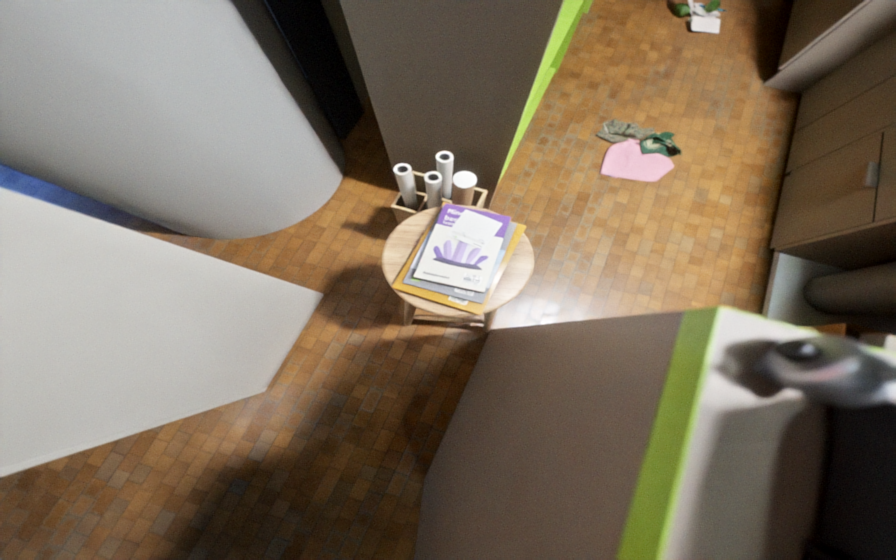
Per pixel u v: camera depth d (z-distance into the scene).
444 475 0.728
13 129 0.560
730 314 0.190
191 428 1.020
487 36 0.528
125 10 0.484
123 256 0.444
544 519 0.265
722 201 1.306
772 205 1.308
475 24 0.514
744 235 1.266
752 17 1.601
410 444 1.026
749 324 0.189
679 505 0.162
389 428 1.037
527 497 0.310
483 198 0.899
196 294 0.597
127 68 0.537
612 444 0.227
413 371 1.088
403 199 0.864
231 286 0.676
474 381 0.936
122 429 0.578
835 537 0.147
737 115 1.429
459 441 0.743
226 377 0.810
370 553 0.943
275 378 1.069
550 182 1.306
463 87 0.650
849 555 0.141
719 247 1.249
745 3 1.627
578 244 1.235
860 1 1.126
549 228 1.249
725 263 1.231
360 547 0.947
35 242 0.351
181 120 0.658
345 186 1.273
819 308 1.127
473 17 0.504
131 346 0.519
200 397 0.748
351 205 1.251
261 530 0.951
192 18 0.557
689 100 1.444
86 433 0.514
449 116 0.748
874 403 0.143
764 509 0.163
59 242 0.371
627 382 0.244
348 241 1.210
